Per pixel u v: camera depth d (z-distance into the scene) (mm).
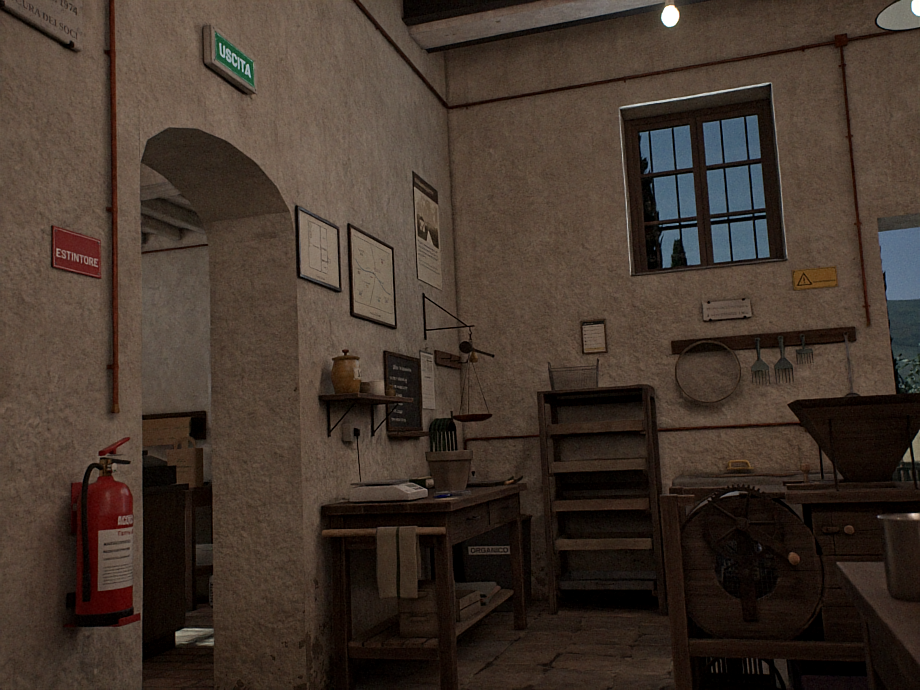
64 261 2577
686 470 5821
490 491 4492
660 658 4296
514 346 6241
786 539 2818
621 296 6058
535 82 6392
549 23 5812
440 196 6228
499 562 5662
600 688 3828
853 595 1498
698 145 6304
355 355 4555
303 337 4005
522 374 6204
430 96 6191
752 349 5778
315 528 3968
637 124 6442
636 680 3932
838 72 5798
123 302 2821
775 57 5922
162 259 7160
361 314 4652
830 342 5637
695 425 5834
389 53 5445
